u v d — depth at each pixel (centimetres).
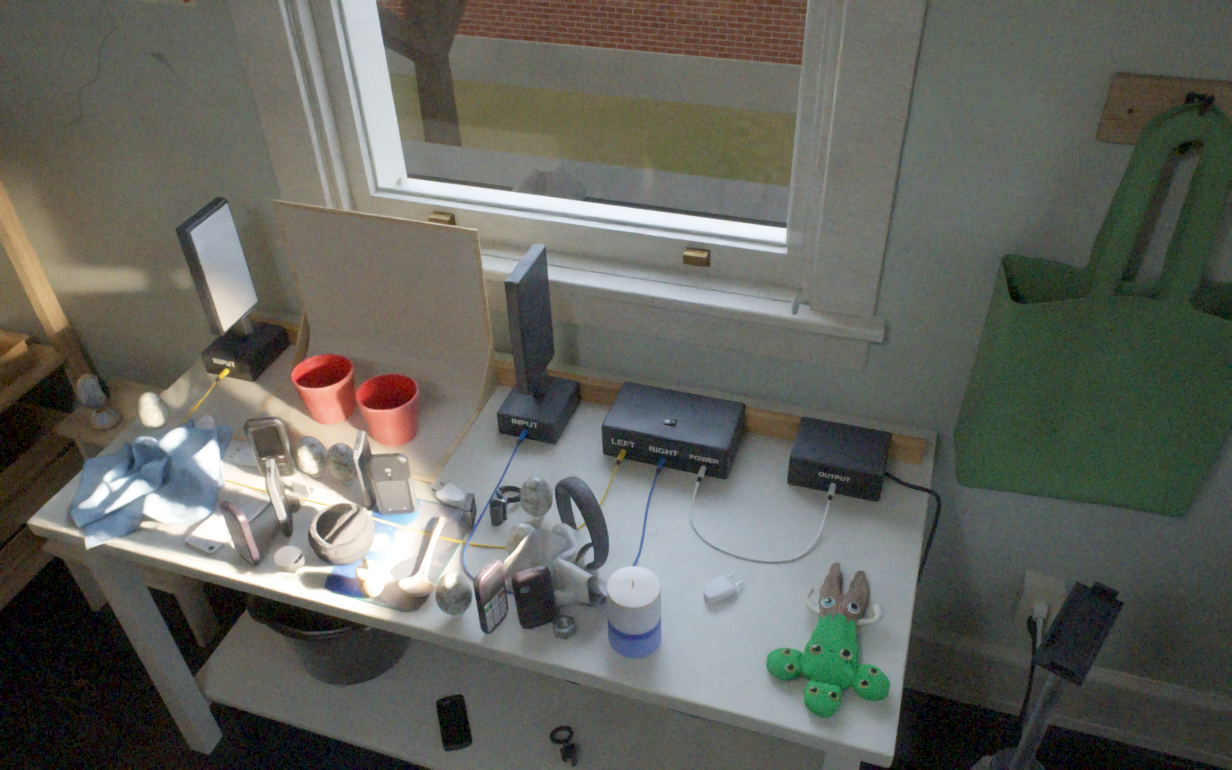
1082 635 115.5
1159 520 173.6
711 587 147.7
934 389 172.0
